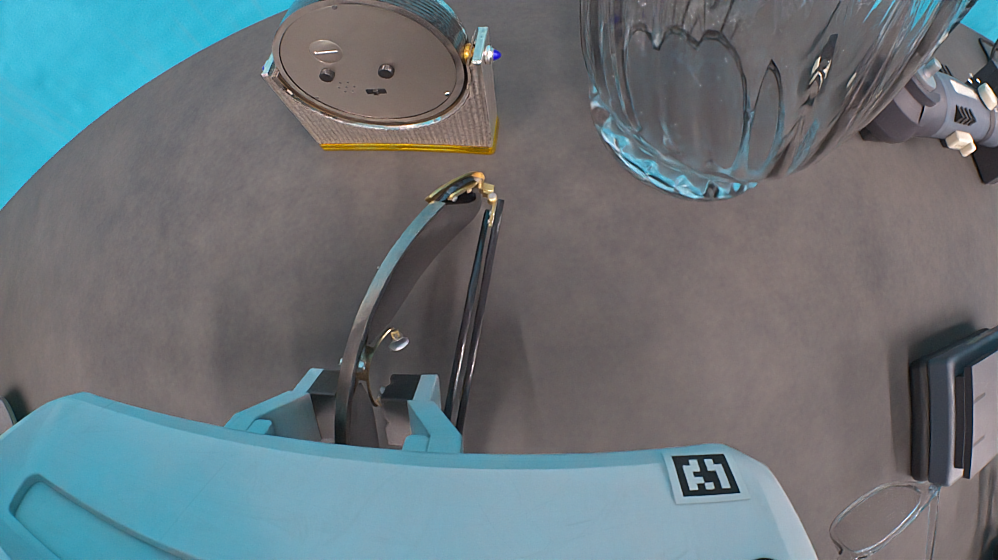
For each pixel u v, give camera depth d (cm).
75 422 6.7
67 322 18.7
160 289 18.7
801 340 16.7
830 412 15.9
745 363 16.7
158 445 6.9
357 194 19.0
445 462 7.7
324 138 18.3
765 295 17.2
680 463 7.4
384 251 18.4
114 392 17.6
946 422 12.2
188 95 21.5
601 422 16.5
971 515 12.9
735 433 16.1
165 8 18.0
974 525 12.6
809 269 17.3
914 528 13.7
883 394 15.8
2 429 14.9
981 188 17.7
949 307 16.3
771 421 16.1
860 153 18.5
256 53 21.6
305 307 18.0
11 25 8.9
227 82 21.3
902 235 17.4
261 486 6.5
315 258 18.5
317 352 17.6
